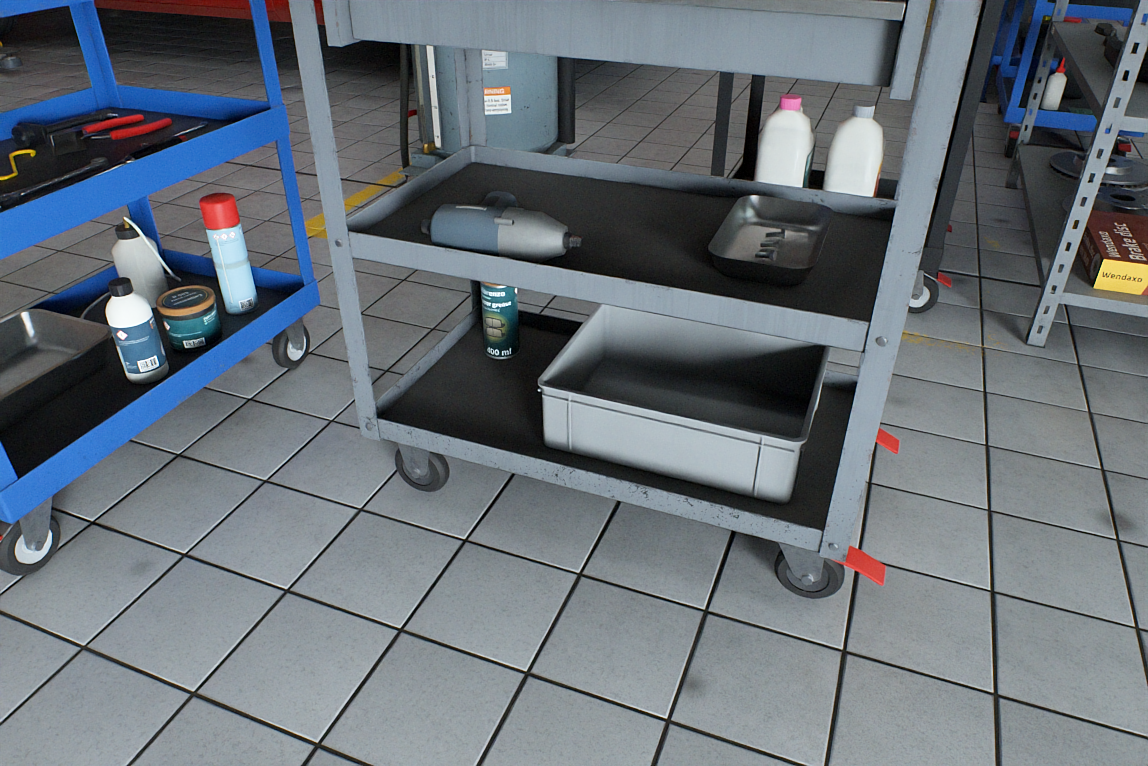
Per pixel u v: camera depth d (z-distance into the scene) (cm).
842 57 82.5
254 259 222.2
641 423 120.5
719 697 108.2
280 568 127.1
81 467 125.0
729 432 115.6
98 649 113.8
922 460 150.5
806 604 121.6
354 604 121.2
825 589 119.6
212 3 394.3
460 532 134.1
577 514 137.9
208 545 131.1
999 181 278.6
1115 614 119.9
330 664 112.2
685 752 101.5
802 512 117.6
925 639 116.2
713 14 84.9
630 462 125.0
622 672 111.4
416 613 119.8
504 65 211.5
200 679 109.9
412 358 179.5
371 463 148.9
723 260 105.7
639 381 145.6
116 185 120.8
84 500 139.9
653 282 108.0
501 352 151.5
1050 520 137.0
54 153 138.3
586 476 120.8
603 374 147.4
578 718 105.5
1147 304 172.8
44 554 126.1
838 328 94.6
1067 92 318.5
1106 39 215.4
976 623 118.6
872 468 148.7
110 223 243.4
